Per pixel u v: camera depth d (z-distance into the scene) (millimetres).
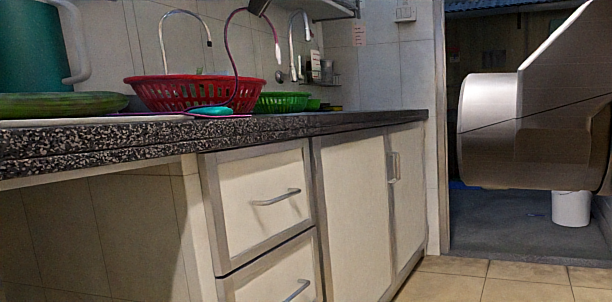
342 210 1079
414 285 1710
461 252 2078
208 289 640
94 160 433
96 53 950
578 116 274
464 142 307
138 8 1050
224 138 619
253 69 1495
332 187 1021
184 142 547
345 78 2003
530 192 3438
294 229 845
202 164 611
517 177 316
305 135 847
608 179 293
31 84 705
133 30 1038
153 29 1093
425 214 1958
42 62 717
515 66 4080
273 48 1611
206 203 624
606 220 2212
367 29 1919
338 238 1058
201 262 625
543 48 271
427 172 1975
